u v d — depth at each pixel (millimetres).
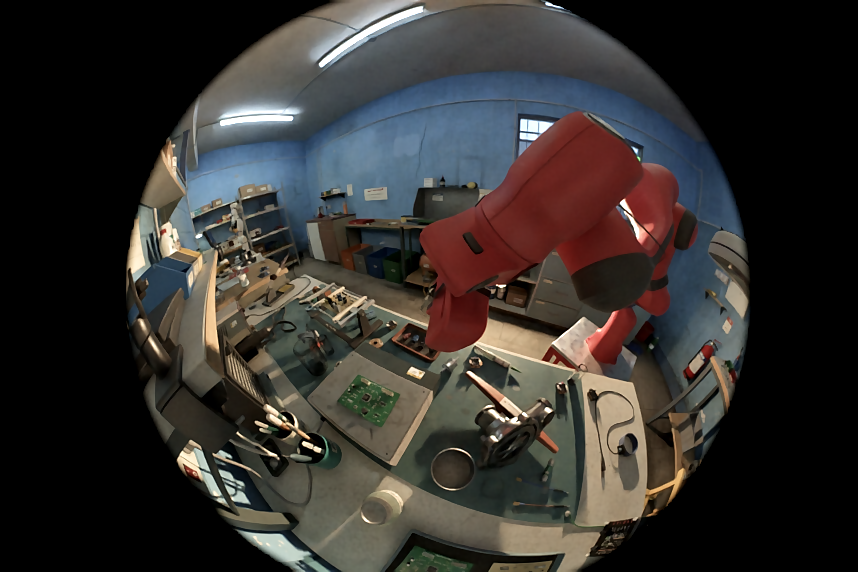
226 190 1410
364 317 494
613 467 151
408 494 187
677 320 838
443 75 1087
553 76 691
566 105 846
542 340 1523
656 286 286
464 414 335
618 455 169
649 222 131
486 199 139
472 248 134
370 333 527
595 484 138
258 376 300
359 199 2604
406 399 304
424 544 100
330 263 3046
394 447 221
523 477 202
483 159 1594
